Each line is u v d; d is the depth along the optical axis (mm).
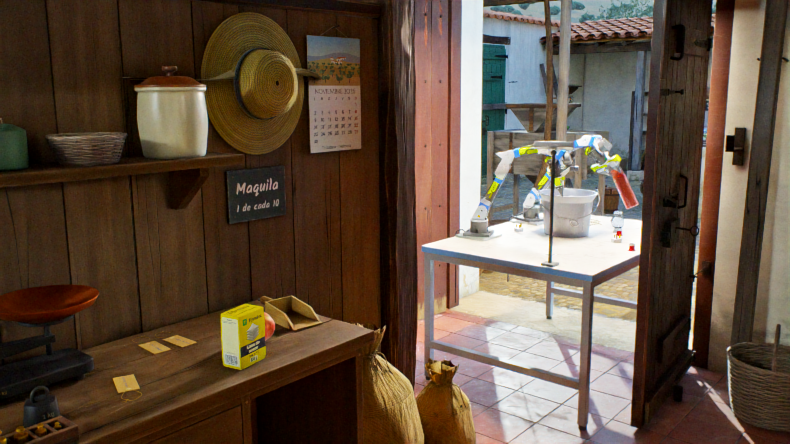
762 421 3122
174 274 2024
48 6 1688
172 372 1646
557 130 6442
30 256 1722
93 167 1612
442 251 3499
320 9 2300
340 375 1969
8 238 1679
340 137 2431
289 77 2106
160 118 1773
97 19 1778
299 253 2369
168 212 1987
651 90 2873
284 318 1949
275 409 2185
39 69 1688
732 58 3513
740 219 3594
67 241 1789
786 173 3431
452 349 3558
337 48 2374
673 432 3115
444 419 2476
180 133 1791
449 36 4583
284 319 1950
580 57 13386
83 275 1825
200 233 2073
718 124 3600
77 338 1832
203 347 1806
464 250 3468
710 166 3653
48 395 1401
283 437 2178
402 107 2588
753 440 3039
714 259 3705
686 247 3499
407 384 2306
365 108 2525
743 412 3185
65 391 1545
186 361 1713
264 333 1717
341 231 2505
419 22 4288
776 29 3296
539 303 5011
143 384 1579
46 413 1375
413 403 2308
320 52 2320
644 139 12997
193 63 1993
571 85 12963
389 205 2622
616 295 5191
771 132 3336
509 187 11002
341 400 1981
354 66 2442
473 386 3616
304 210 2364
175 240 2014
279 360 1714
